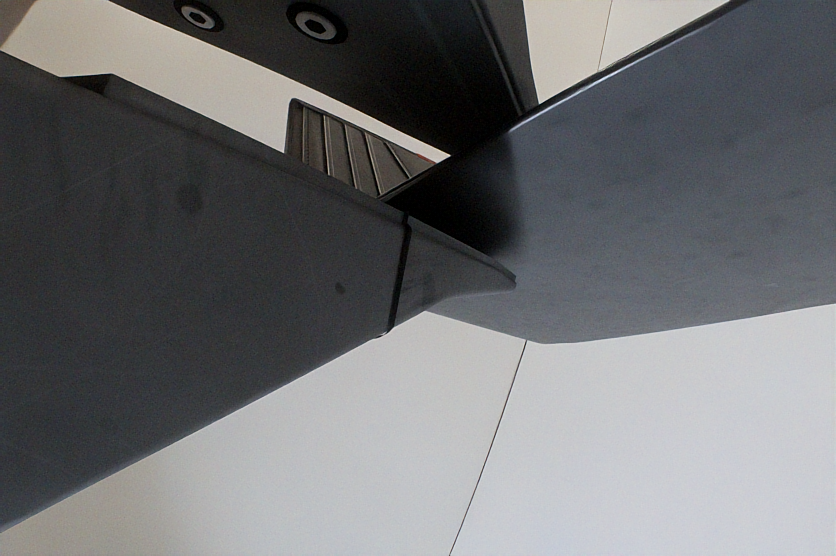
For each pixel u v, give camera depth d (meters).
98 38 0.429
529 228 0.065
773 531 0.162
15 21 0.406
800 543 0.150
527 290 0.093
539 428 0.412
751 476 0.185
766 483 0.175
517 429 0.451
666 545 0.215
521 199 0.058
